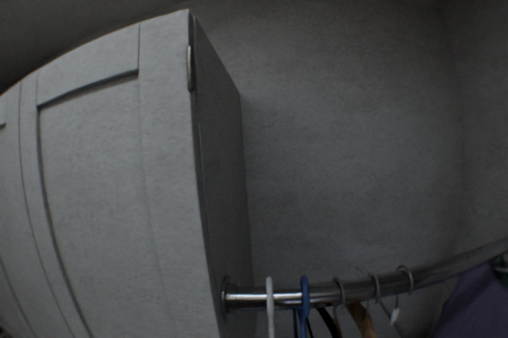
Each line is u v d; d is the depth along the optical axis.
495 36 0.272
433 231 0.544
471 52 0.385
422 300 0.571
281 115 0.555
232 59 0.549
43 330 0.289
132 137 0.209
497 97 0.330
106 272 0.233
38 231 0.234
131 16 0.548
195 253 0.207
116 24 0.566
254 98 0.556
